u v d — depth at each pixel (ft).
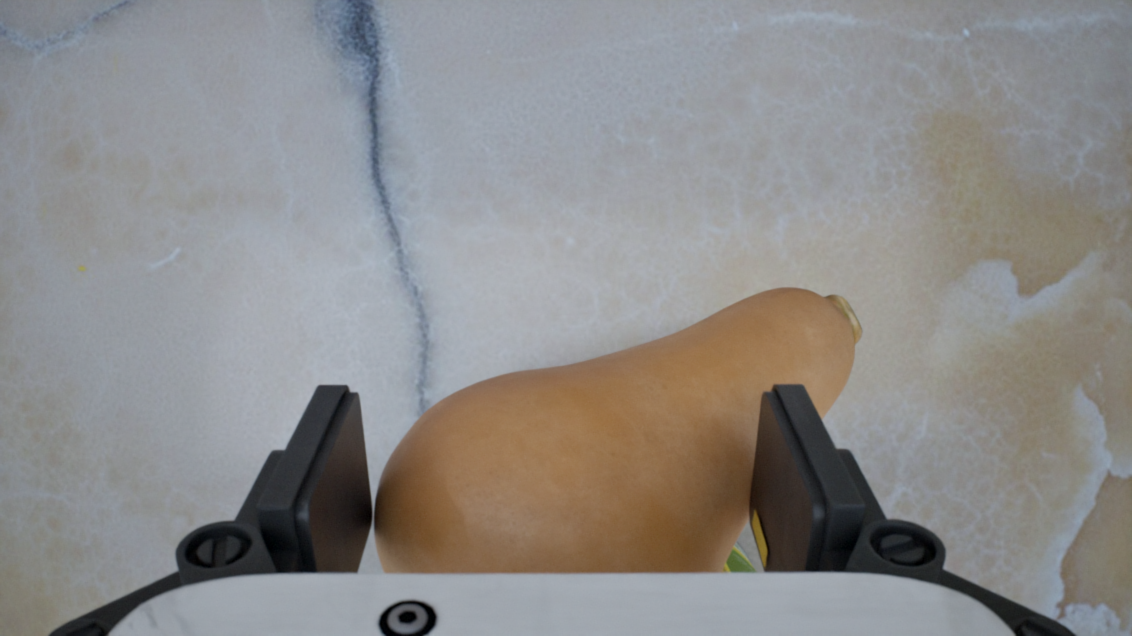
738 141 1.190
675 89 1.196
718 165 1.189
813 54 1.190
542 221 1.196
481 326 1.194
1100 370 1.155
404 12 1.217
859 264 1.176
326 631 0.281
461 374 1.192
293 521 0.412
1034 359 1.160
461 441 0.506
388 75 1.214
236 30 1.227
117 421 1.210
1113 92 1.170
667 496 0.505
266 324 1.207
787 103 1.189
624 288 1.188
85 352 1.217
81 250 1.223
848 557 0.414
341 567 0.476
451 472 0.494
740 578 0.306
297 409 1.200
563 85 1.203
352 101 1.215
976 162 1.175
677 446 0.526
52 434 1.214
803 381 0.605
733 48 1.195
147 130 1.226
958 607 0.292
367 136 1.212
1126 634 1.138
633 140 1.196
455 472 0.492
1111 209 1.164
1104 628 1.140
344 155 1.212
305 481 0.433
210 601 0.293
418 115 1.210
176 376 1.209
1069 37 1.176
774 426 0.496
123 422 1.210
